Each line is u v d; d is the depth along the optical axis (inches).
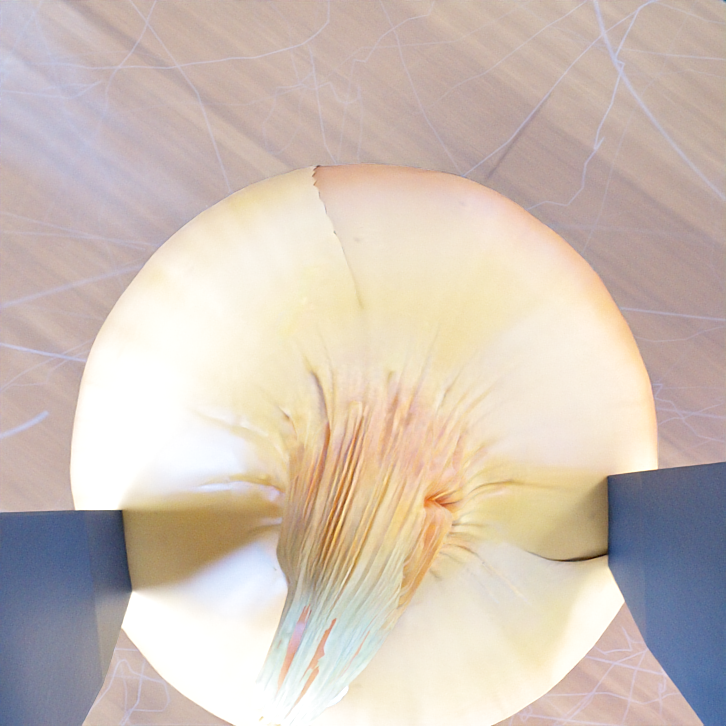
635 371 4.67
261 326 4.05
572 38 7.33
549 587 4.16
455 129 7.26
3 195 7.16
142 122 7.22
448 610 3.95
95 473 4.54
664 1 7.37
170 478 4.11
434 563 3.73
